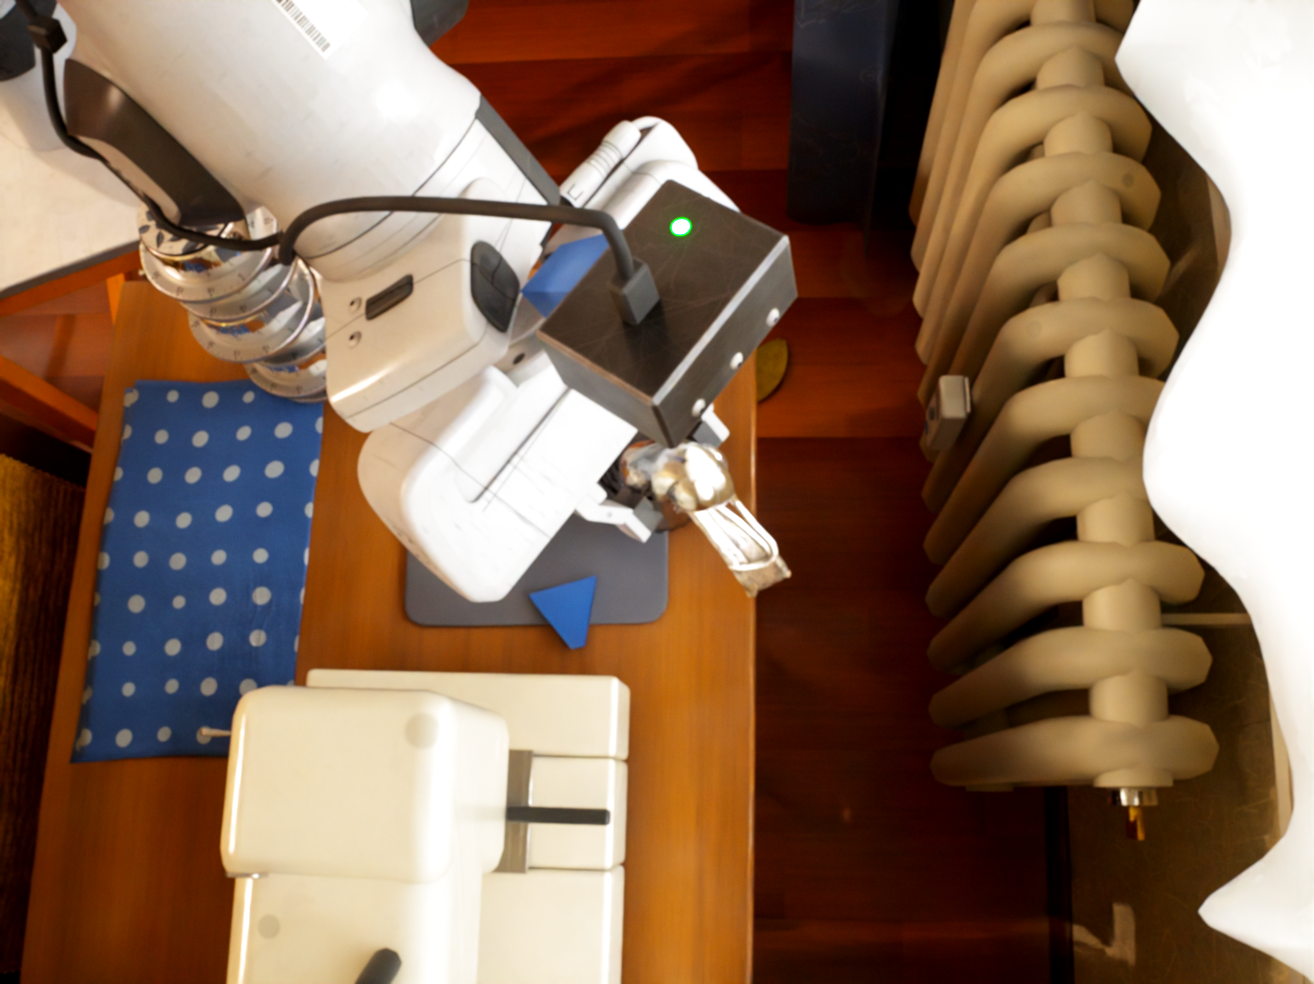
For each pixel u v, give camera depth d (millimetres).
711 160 1622
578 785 610
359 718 441
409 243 377
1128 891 1054
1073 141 827
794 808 1368
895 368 1510
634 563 709
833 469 1480
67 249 933
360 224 372
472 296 359
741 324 330
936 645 1146
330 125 353
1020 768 777
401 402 369
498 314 366
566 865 599
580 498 468
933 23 1653
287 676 711
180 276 592
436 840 430
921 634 1412
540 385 447
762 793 1377
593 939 587
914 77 1630
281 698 448
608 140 453
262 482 748
